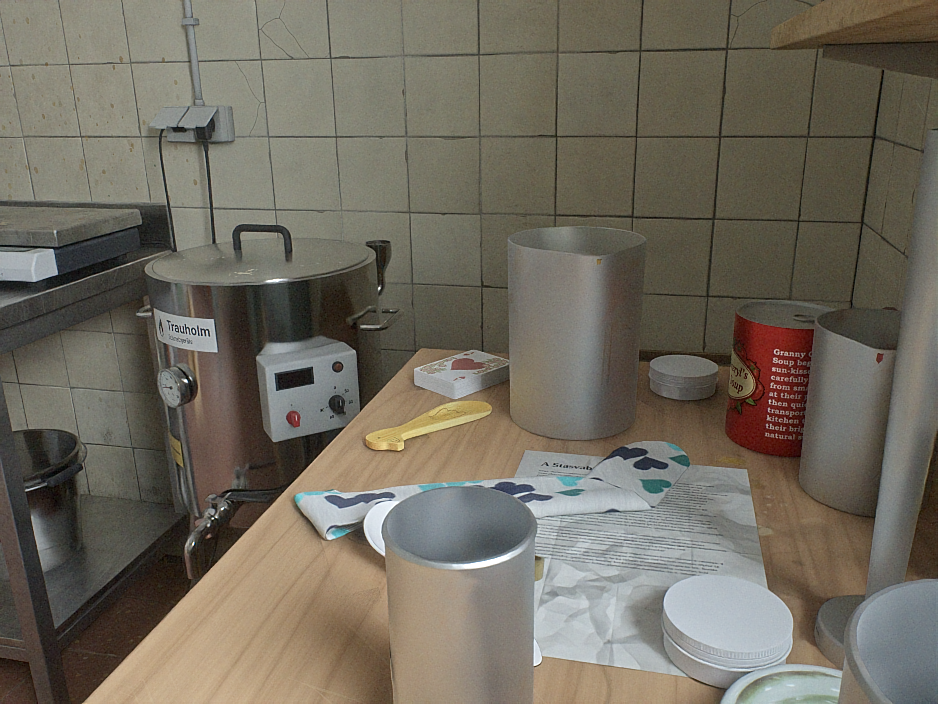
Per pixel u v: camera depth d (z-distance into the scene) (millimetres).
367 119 1649
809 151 1477
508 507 359
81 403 2050
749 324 653
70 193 1865
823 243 1521
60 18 1736
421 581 314
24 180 1883
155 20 1688
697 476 632
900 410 391
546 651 442
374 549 543
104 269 1622
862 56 643
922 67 636
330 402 1306
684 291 1609
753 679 387
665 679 421
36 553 1499
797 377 640
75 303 1566
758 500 597
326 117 1668
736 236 1553
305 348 1323
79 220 1583
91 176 1839
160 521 1955
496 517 365
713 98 1486
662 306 1629
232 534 2069
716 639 410
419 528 365
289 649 448
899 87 1301
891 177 1317
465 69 1573
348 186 1704
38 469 1901
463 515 370
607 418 697
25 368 2057
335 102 1653
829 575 506
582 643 447
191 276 1304
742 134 1494
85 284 1554
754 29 1436
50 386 2058
